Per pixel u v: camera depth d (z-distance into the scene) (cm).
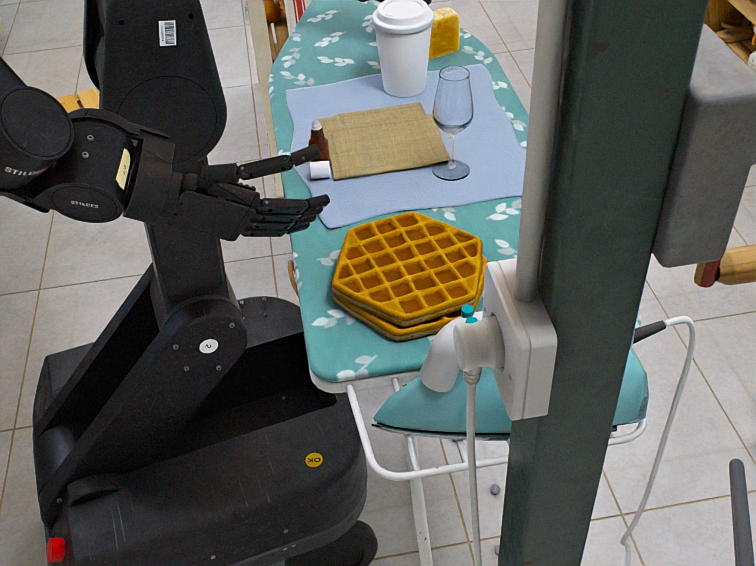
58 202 87.2
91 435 141.9
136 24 98.3
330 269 105.9
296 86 139.2
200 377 140.3
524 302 57.7
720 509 179.1
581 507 72.4
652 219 51.2
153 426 143.6
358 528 161.5
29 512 187.1
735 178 48.4
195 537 140.4
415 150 123.1
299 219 99.0
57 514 148.9
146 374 135.5
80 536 139.1
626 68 43.8
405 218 107.9
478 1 361.5
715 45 48.5
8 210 269.1
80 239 256.5
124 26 98.0
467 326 60.0
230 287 142.6
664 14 42.0
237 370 171.2
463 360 59.4
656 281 230.6
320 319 99.6
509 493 77.4
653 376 206.4
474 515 74.8
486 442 194.7
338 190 117.7
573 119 46.3
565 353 58.3
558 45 44.9
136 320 148.0
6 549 180.6
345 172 119.5
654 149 47.6
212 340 136.0
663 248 51.9
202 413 175.5
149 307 147.2
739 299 224.1
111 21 97.3
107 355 150.6
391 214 113.3
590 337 57.6
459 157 122.1
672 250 51.6
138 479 146.7
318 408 176.6
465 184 117.3
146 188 87.8
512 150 122.6
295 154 87.3
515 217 111.6
